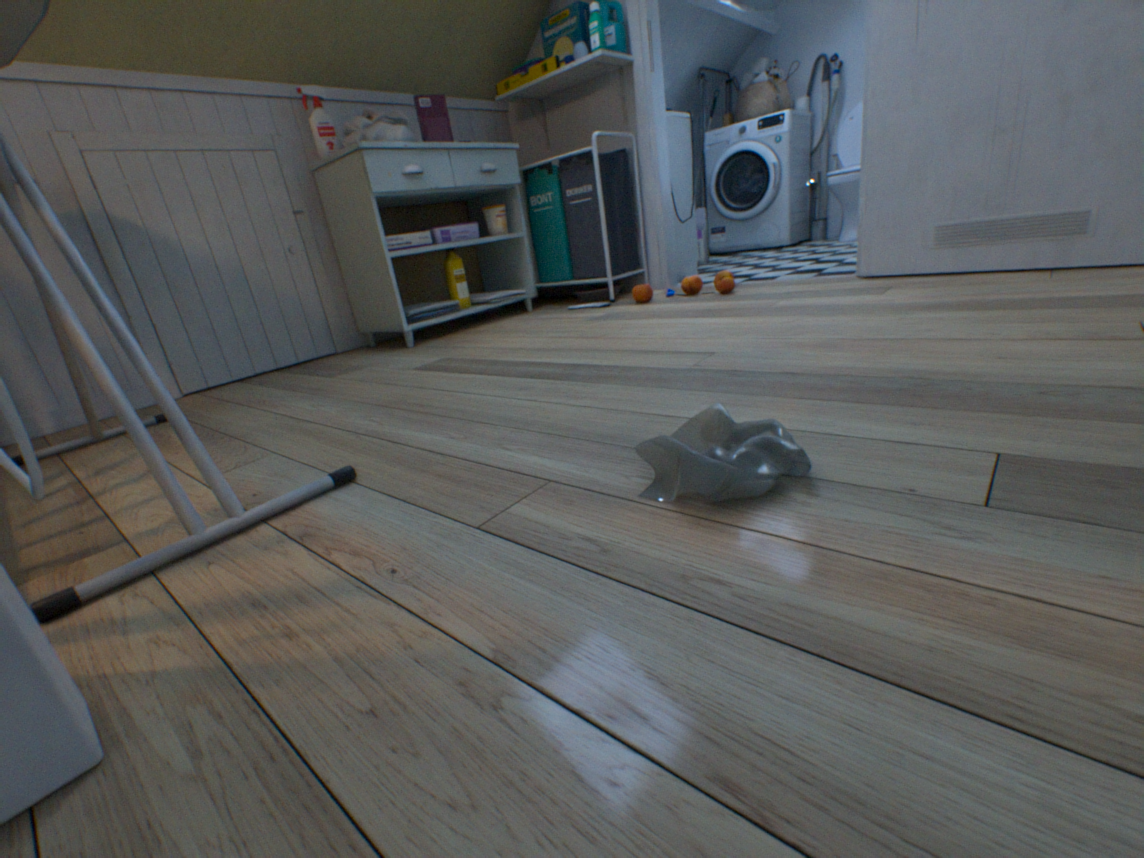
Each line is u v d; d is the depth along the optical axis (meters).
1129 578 0.426
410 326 2.114
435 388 1.417
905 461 0.659
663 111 2.393
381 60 2.196
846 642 0.411
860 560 0.498
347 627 0.526
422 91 2.446
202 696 0.467
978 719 0.338
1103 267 1.510
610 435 0.898
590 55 2.182
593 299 2.588
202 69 1.821
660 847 0.298
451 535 0.665
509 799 0.337
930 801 0.298
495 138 2.816
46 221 0.897
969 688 0.359
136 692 0.486
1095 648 0.372
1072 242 1.529
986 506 0.548
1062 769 0.303
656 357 1.356
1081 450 0.618
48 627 0.612
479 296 2.517
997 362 0.931
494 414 1.115
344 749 0.392
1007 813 0.287
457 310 2.282
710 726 0.363
